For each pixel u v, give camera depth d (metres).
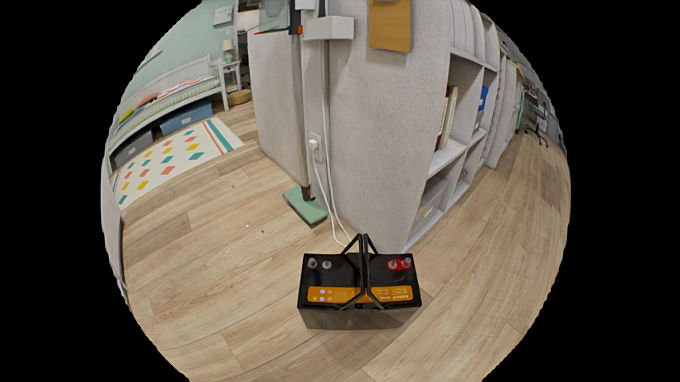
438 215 0.952
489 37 0.584
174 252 0.799
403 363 0.501
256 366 0.486
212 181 1.219
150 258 0.745
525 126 2.455
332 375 0.484
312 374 0.485
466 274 0.737
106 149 1.118
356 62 0.536
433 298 0.677
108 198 0.637
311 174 1.018
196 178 1.251
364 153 0.688
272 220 0.983
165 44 1.623
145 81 1.784
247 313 0.636
